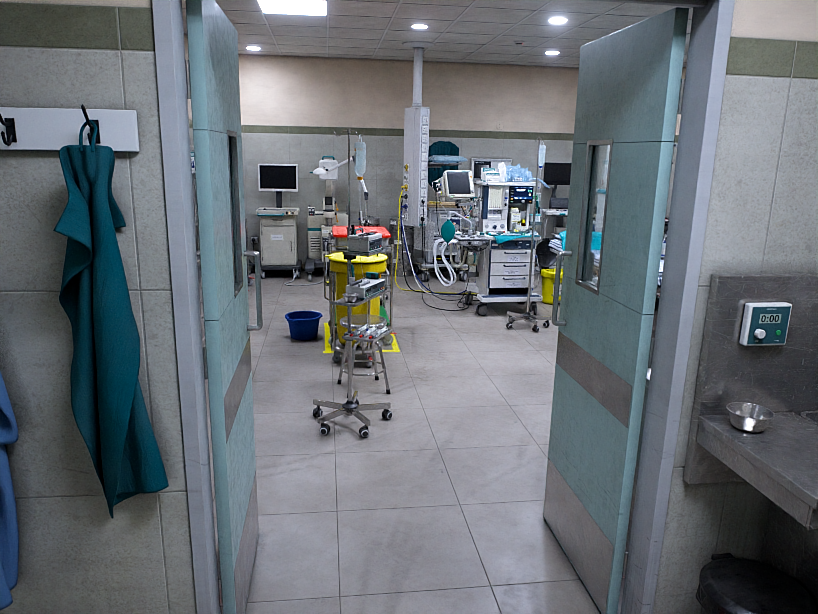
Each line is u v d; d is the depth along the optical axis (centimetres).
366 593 243.1
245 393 241.1
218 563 258.8
